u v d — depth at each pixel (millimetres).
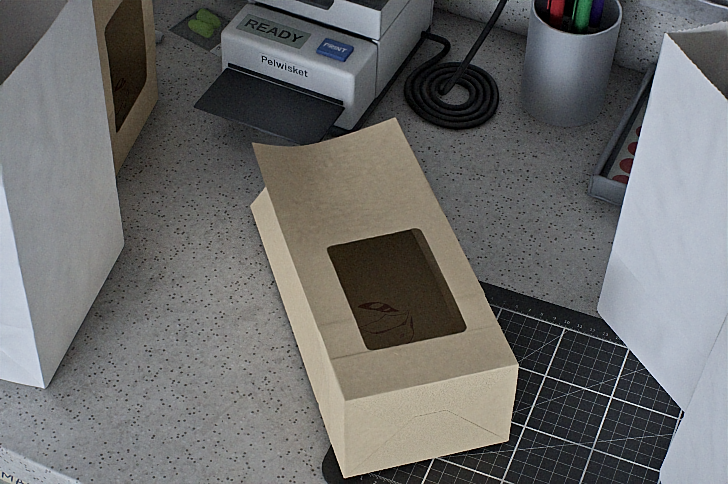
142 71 1264
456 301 1016
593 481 1014
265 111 1212
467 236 1178
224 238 1168
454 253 1050
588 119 1276
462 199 1207
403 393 962
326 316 1004
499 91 1304
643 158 997
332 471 1013
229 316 1112
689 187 953
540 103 1265
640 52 1312
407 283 1134
